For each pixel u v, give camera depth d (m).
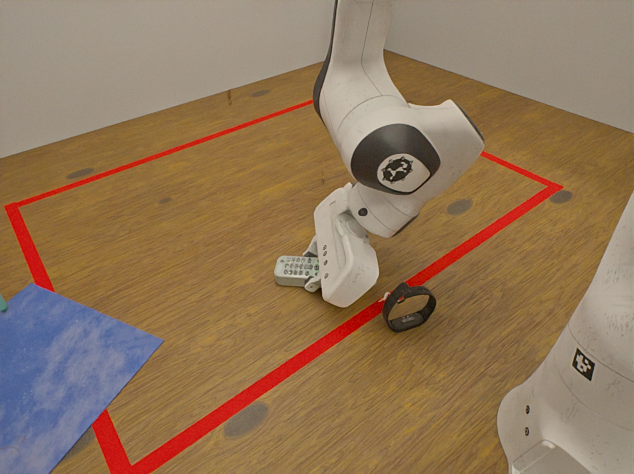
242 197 0.845
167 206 0.829
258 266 0.699
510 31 1.111
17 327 0.617
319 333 0.596
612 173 0.870
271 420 0.505
